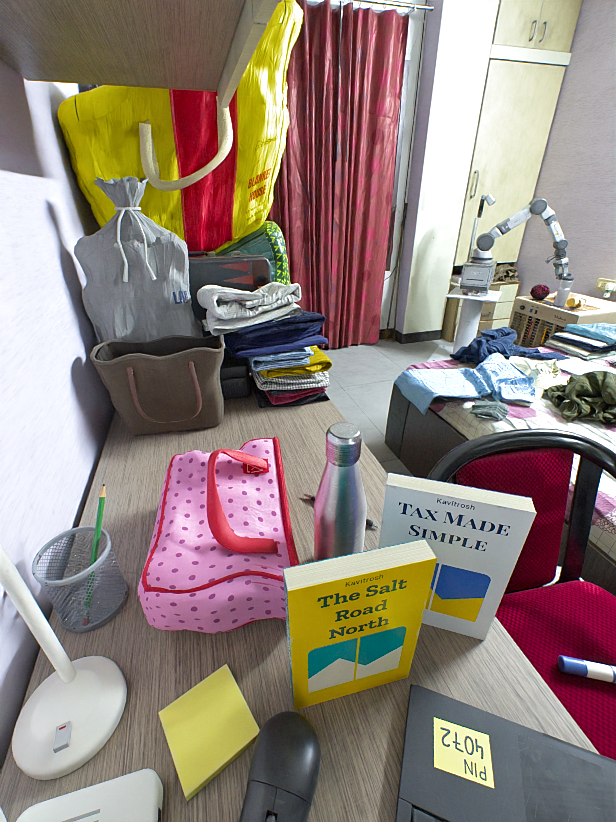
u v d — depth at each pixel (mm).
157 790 311
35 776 331
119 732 367
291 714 356
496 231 2631
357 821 312
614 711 601
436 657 423
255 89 887
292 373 915
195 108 881
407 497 372
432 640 440
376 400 2555
